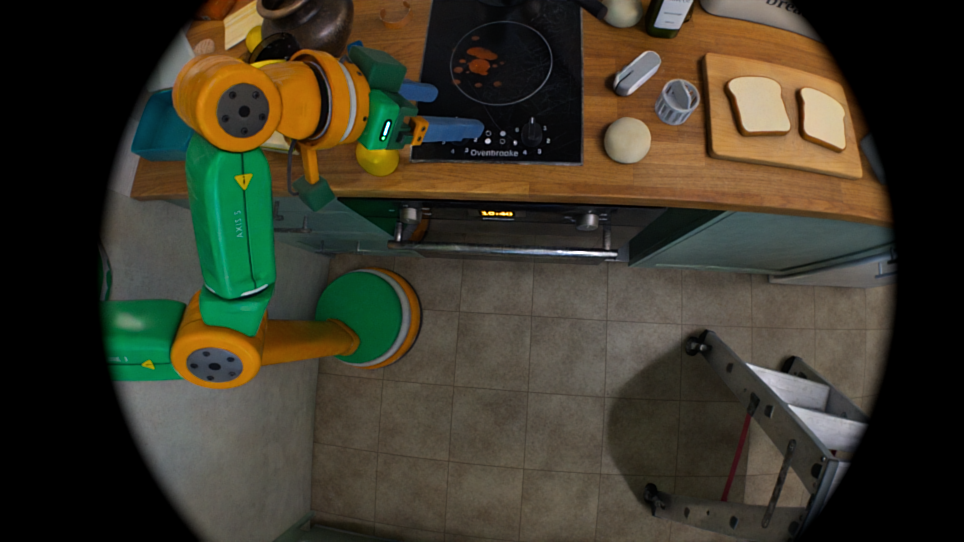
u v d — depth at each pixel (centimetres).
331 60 21.9
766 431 81.5
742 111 51.6
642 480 130.4
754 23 57.0
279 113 19.9
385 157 52.8
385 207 66.6
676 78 56.5
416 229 82.3
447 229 80.5
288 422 126.9
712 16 57.8
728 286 137.9
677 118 53.4
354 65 24.0
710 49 56.8
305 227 82.7
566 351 139.9
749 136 52.1
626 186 54.6
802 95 51.1
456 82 58.9
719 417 131.1
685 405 133.0
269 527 111.8
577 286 143.1
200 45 65.7
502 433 137.5
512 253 73.8
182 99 16.7
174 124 64.4
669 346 136.7
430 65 60.0
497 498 134.0
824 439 79.0
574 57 57.9
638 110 56.2
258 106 18.5
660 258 108.4
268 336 84.3
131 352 22.8
